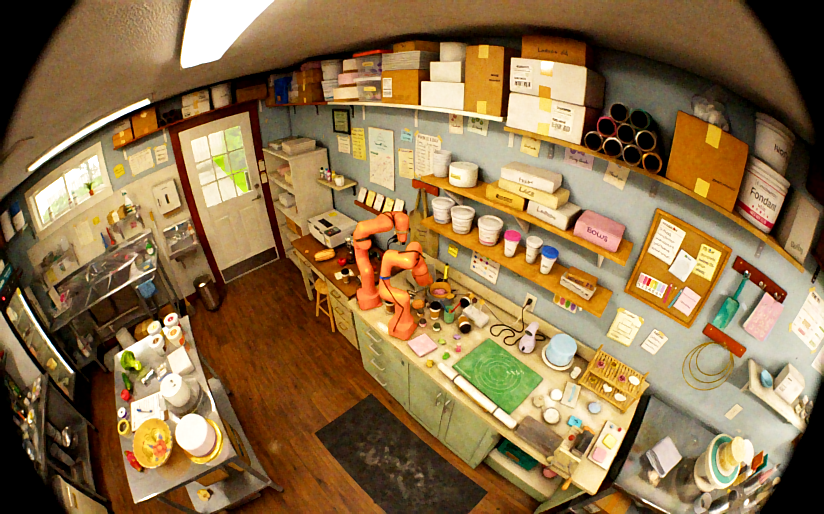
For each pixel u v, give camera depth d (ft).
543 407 4.115
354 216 9.290
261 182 10.649
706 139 1.604
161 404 3.635
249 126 9.238
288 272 11.910
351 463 5.804
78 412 3.845
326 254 8.089
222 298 10.458
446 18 2.685
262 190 10.868
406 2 2.035
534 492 4.727
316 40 3.784
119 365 4.075
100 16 0.399
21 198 2.766
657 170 2.075
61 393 3.498
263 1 1.139
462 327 5.434
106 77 1.364
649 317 3.603
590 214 3.659
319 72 6.322
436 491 5.247
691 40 0.976
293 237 11.029
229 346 8.516
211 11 0.996
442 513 4.791
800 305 1.171
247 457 4.702
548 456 3.382
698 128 1.631
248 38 2.554
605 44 2.368
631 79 2.528
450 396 4.707
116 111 3.385
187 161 8.095
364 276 5.719
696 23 0.683
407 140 6.161
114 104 2.891
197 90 7.125
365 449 6.132
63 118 1.467
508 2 1.770
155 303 8.691
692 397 3.103
